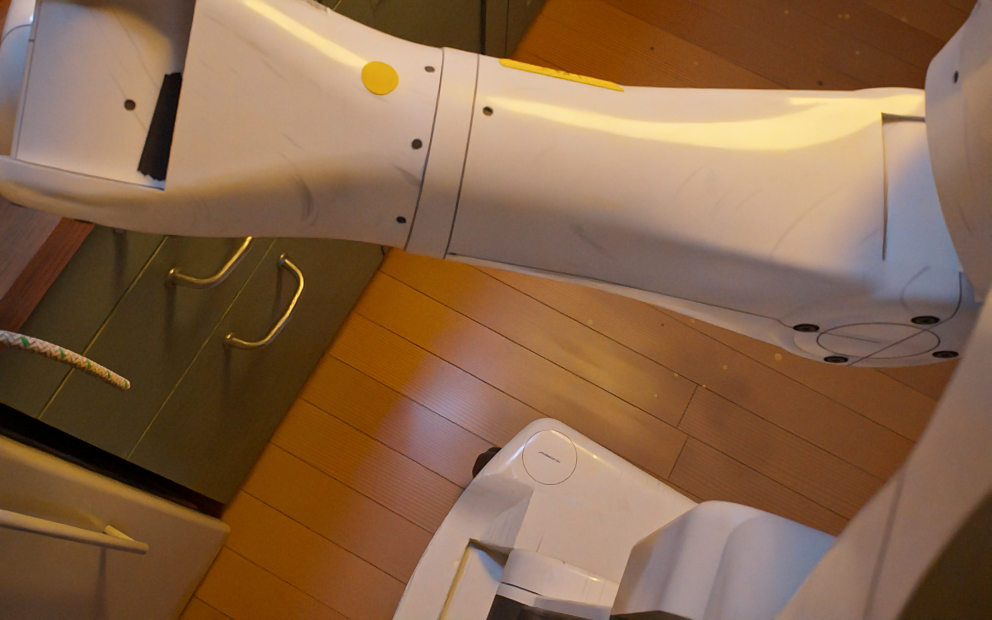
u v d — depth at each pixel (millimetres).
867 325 355
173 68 318
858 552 139
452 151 326
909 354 381
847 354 391
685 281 351
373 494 1451
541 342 1535
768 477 1478
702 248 337
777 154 341
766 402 1514
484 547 1139
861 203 339
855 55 1723
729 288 350
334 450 1471
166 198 314
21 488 757
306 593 1403
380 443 1476
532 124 331
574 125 334
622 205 336
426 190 329
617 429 1493
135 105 314
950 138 281
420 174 328
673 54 1713
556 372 1520
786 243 335
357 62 325
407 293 1555
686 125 342
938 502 109
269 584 1406
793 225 336
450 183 328
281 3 320
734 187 336
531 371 1519
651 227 337
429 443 1478
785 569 293
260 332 1124
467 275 1568
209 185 316
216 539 1329
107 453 1460
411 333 1534
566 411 1500
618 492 1086
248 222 330
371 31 340
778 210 336
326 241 1182
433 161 326
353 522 1437
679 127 341
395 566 1419
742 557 300
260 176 320
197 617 1388
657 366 1528
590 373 1521
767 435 1497
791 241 335
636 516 1078
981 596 105
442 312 1546
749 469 1479
